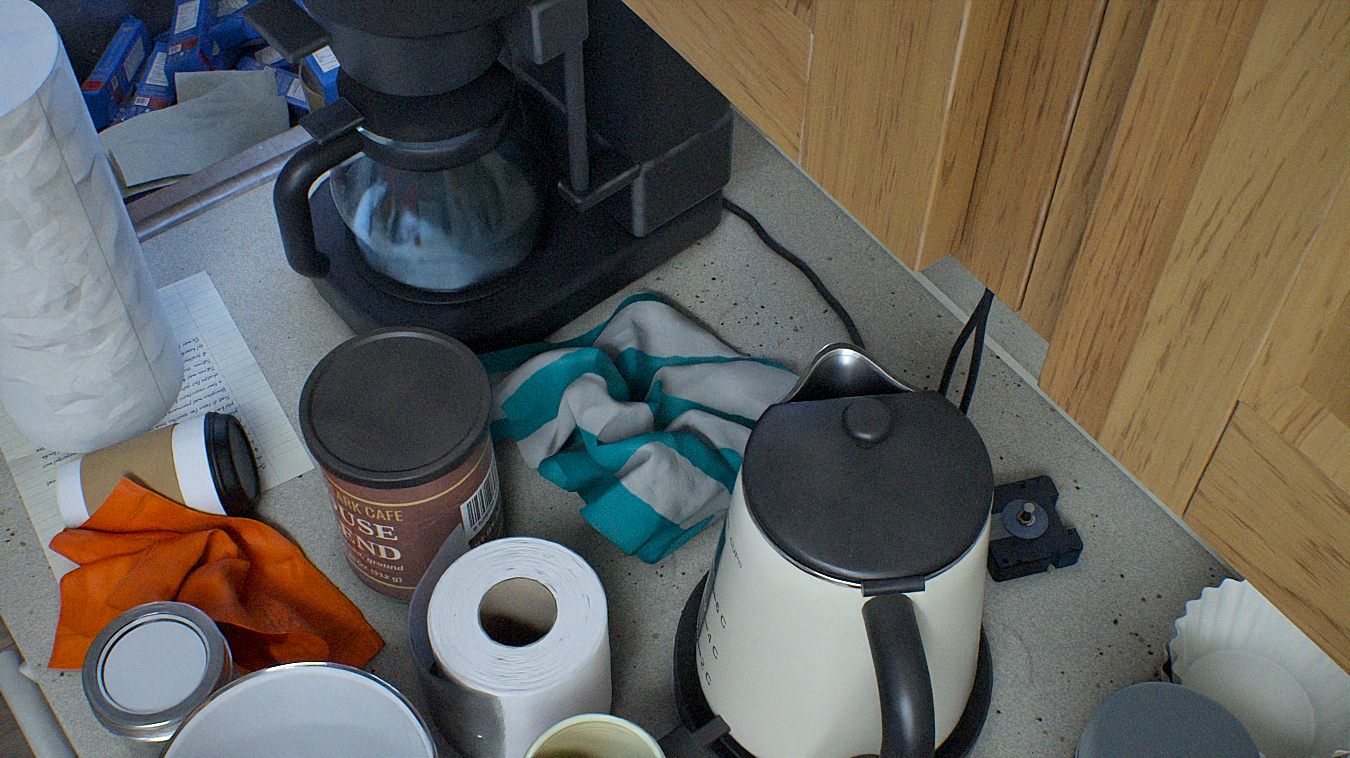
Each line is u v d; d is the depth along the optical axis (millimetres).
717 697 870
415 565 923
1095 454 1032
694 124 1028
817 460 757
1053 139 451
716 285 1112
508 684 821
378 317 1036
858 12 463
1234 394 408
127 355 978
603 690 882
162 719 820
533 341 1063
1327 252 361
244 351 1072
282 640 922
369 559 928
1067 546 970
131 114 1386
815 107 508
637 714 920
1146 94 382
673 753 863
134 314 968
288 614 913
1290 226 364
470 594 852
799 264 1118
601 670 860
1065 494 1013
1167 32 366
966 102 454
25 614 953
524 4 850
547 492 1009
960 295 1088
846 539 734
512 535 990
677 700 913
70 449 1017
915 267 505
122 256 939
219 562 932
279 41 866
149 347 995
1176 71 370
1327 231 357
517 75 1082
